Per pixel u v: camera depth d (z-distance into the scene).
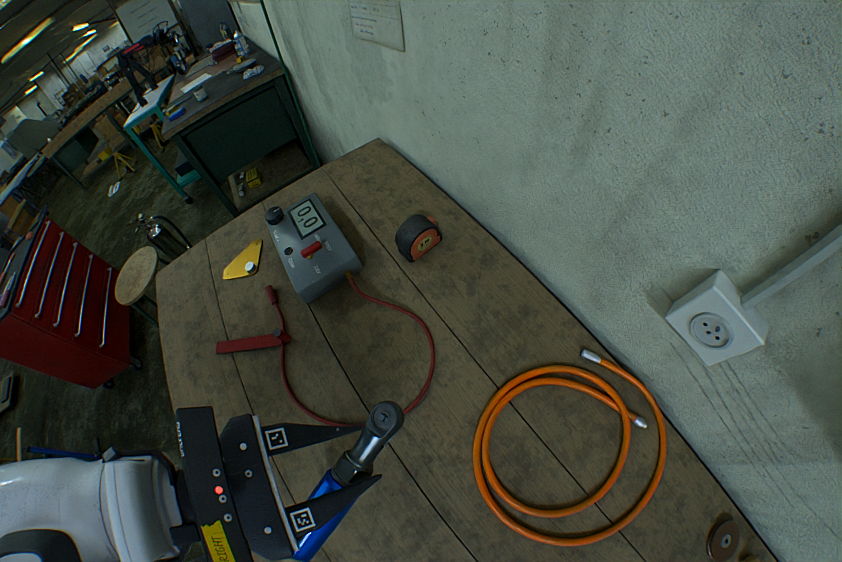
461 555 0.258
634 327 0.336
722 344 0.187
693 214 0.198
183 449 0.122
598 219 0.313
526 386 0.369
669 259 0.244
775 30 0.067
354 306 0.479
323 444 0.360
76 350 0.891
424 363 0.416
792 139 0.090
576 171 0.306
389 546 0.273
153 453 0.138
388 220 0.573
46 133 3.319
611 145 0.246
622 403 0.321
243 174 1.913
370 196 0.615
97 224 2.290
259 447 0.194
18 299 0.603
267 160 1.985
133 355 1.383
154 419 1.154
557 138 0.303
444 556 0.260
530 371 0.380
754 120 0.112
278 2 0.838
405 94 0.538
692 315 0.214
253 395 0.406
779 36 0.066
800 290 0.114
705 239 0.195
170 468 0.138
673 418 0.317
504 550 0.255
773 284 0.130
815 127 0.071
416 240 0.465
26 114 7.233
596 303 0.391
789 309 0.127
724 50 0.106
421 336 0.439
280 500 0.177
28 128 2.907
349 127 0.988
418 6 0.346
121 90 2.507
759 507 0.160
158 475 0.127
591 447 0.313
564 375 0.377
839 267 0.078
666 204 0.221
